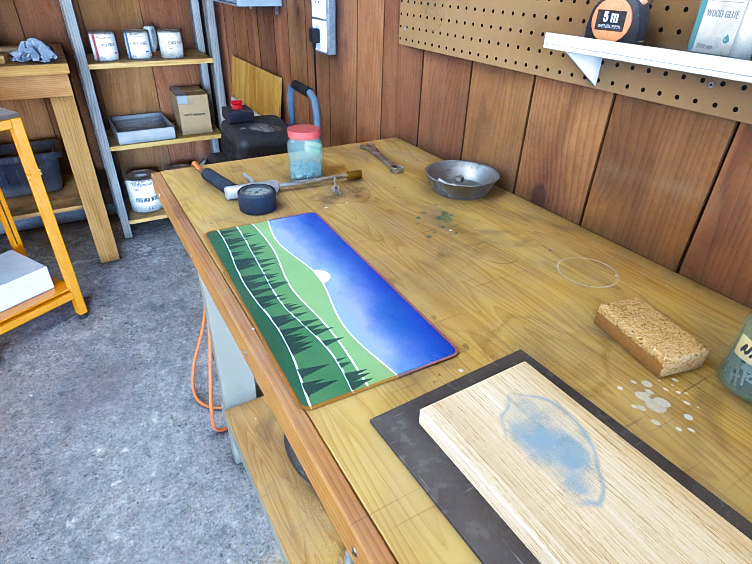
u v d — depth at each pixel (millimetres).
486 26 923
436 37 1051
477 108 1035
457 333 609
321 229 837
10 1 2286
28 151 1718
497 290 694
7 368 1820
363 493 420
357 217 887
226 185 938
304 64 1716
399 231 844
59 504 1370
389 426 477
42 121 2561
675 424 494
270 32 1911
